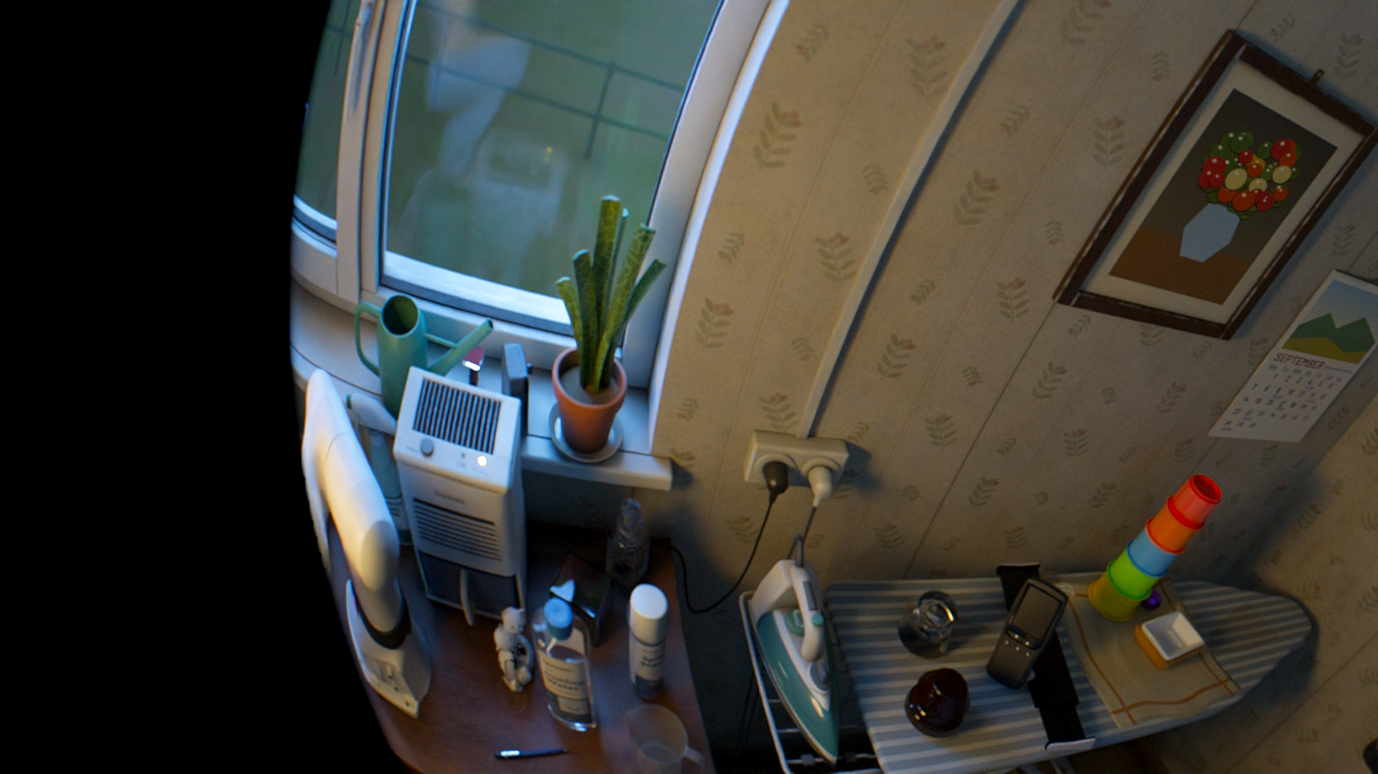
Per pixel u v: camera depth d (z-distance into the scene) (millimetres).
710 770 632
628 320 699
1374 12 1100
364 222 344
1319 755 1763
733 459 873
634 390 814
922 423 1068
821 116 711
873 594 1061
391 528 247
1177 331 1295
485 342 592
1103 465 1405
